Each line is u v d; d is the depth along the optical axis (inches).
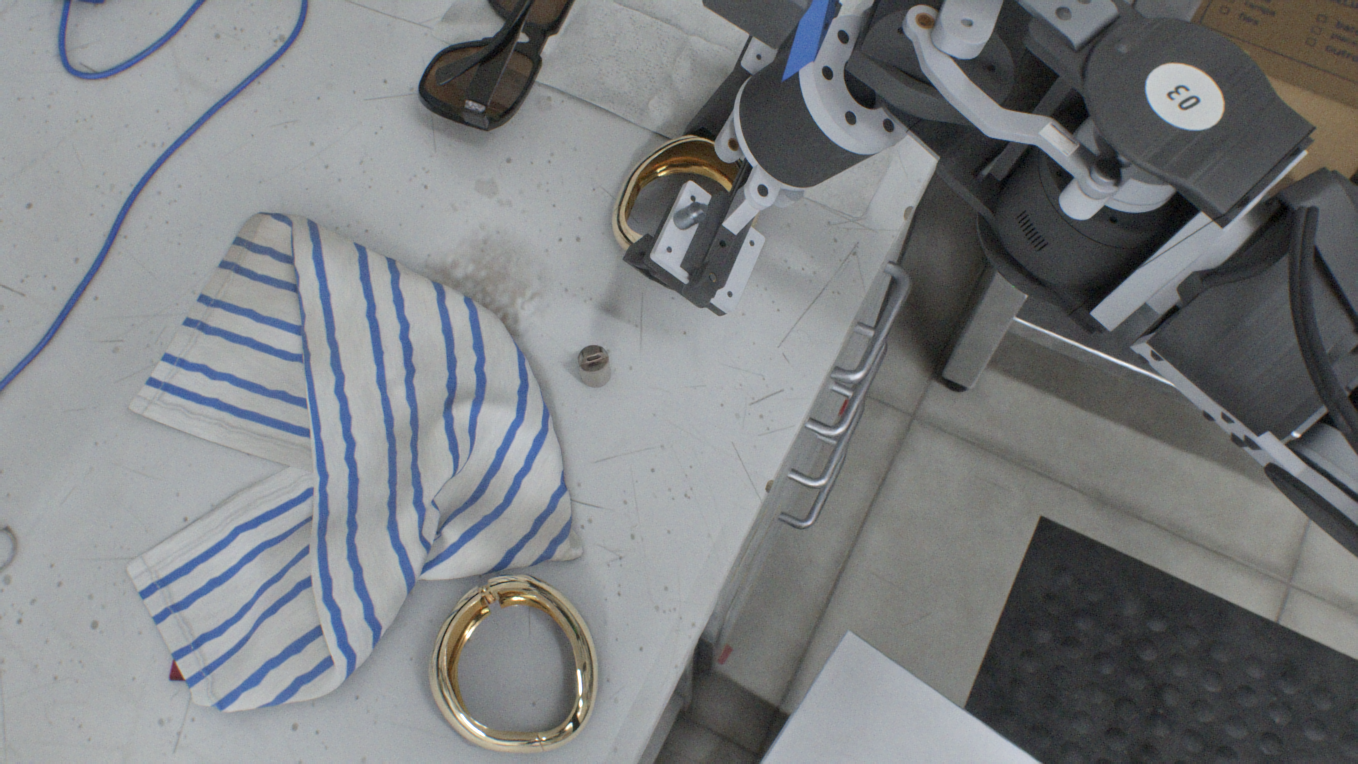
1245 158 15.40
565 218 24.64
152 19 26.72
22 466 22.59
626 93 25.76
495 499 22.13
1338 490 15.57
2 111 25.77
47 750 20.56
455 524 21.30
